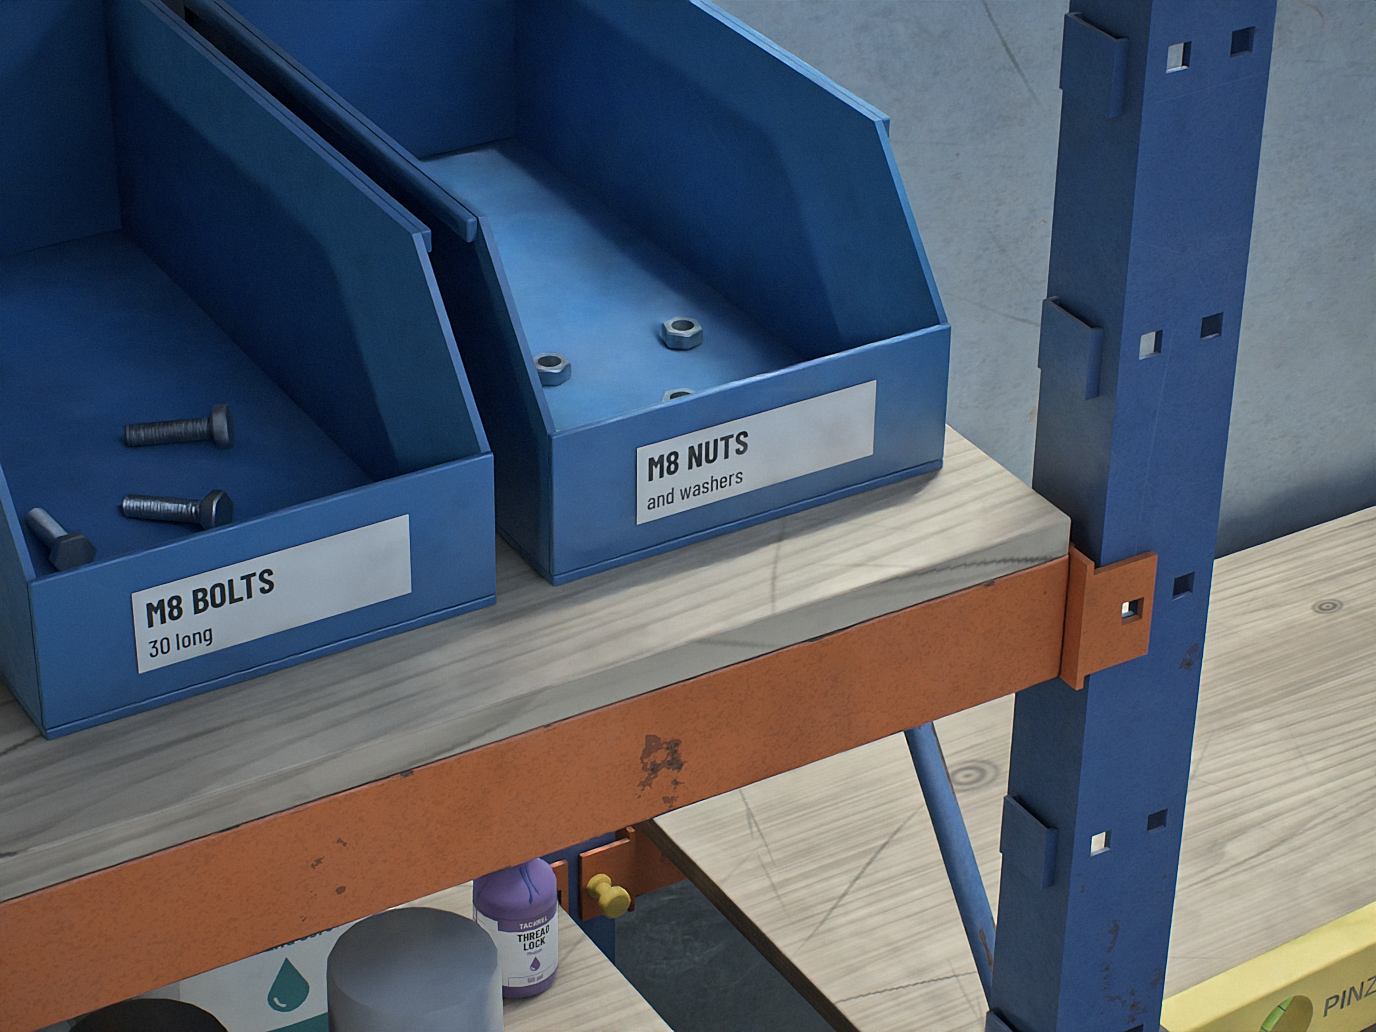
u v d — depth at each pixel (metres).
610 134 1.239
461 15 1.270
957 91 1.587
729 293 1.190
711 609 1.022
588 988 1.486
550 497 1.016
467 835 0.998
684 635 1.009
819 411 1.056
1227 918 1.536
